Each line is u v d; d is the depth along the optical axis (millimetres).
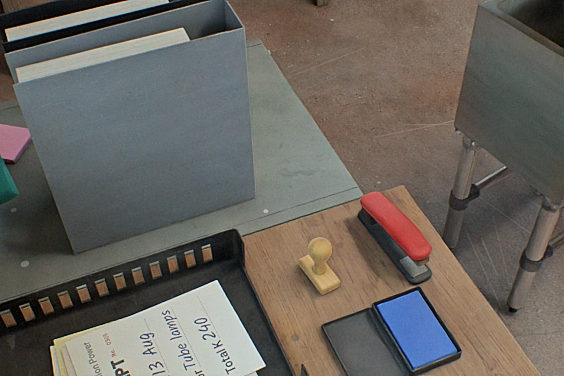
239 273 1013
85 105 904
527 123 1465
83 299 991
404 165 2213
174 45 895
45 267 1066
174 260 1034
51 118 898
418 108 2389
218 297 982
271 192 1162
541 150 1466
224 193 1115
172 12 947
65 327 957
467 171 1738
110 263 1070
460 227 1903
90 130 934
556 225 2048
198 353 925
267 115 1286
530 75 1400
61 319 965
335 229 1070
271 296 992
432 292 993
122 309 975
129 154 987
